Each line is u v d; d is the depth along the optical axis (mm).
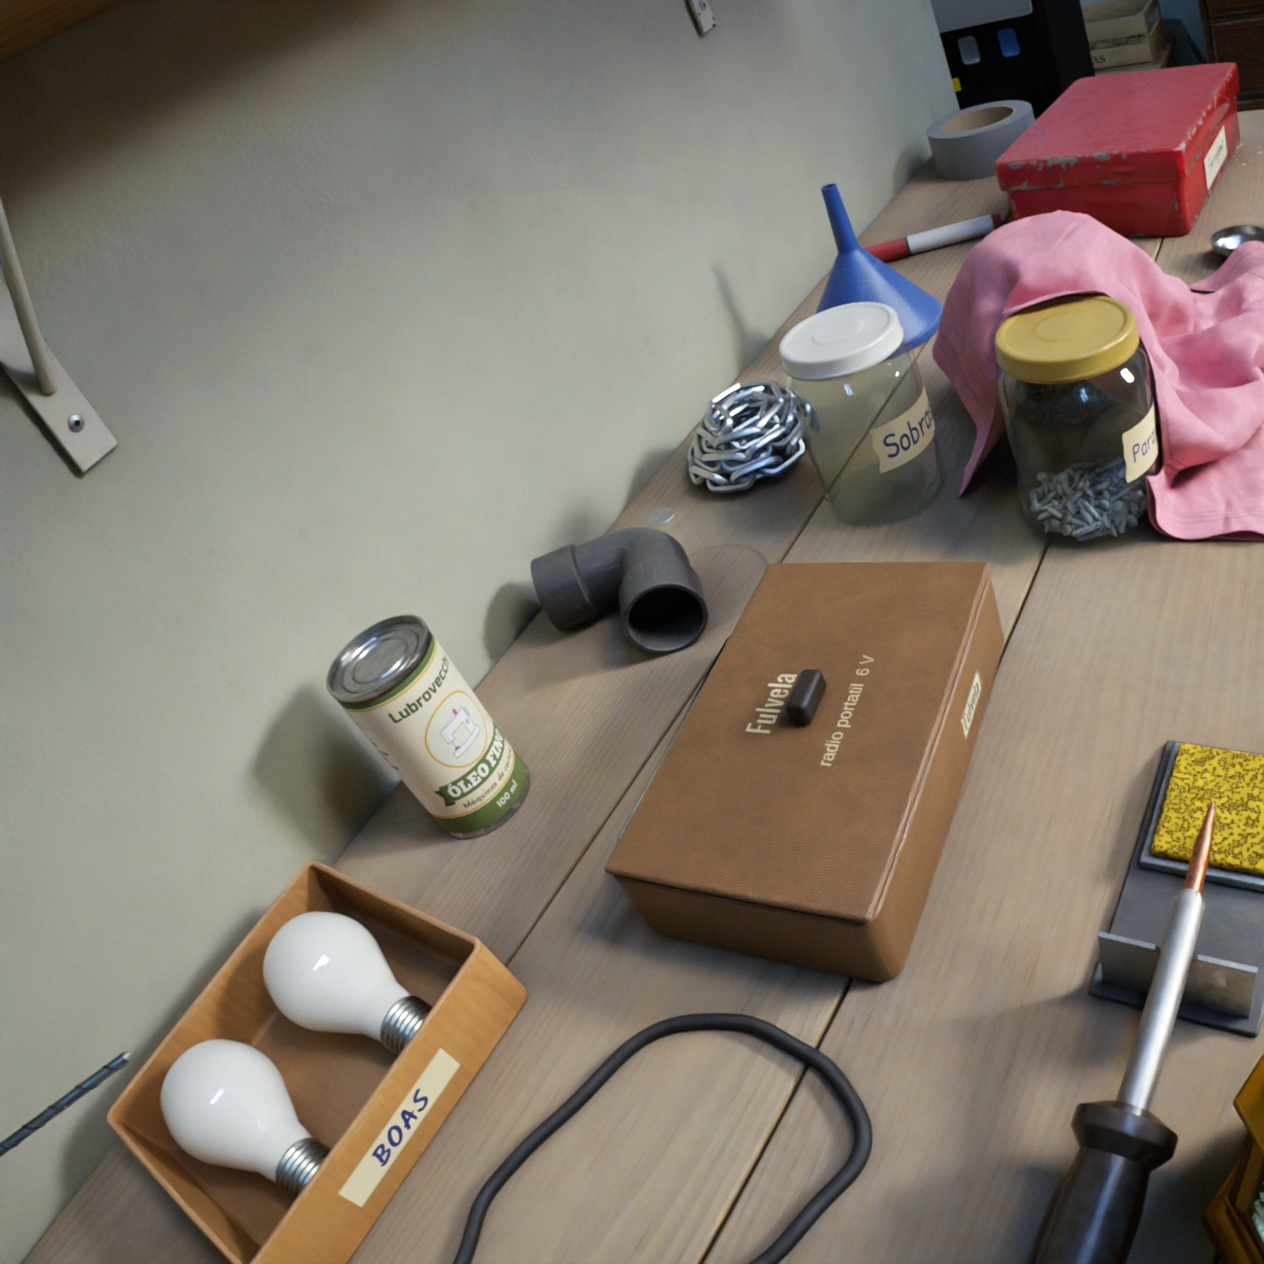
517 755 524
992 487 553
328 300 500
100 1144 436
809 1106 332
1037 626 460
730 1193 318
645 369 708
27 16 302
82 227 392
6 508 384
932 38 1045
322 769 531
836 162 893
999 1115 302
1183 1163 265
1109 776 383
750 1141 330
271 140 459
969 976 345
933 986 348
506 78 573
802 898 341
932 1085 320
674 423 741
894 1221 290
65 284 391
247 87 443
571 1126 361
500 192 582
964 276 550
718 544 620
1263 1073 189
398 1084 360
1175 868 333
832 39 870
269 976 409
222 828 484
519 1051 397
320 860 534
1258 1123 182
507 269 595
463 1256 329
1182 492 481
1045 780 395
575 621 597
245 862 497
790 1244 293
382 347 531
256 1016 452
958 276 556
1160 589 444
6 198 364
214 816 480
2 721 392
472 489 595
